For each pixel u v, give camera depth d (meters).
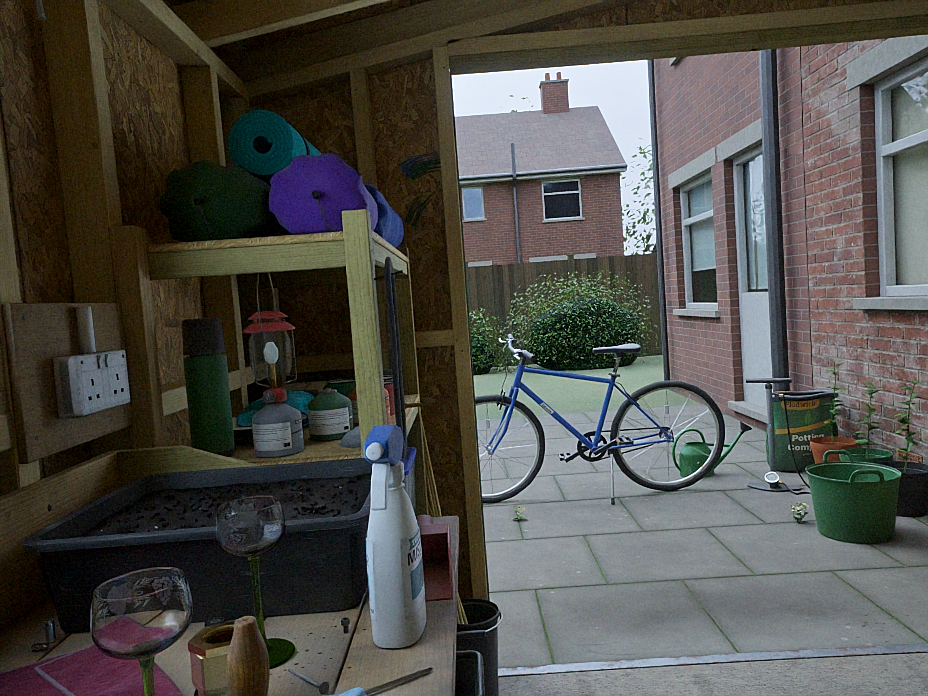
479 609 2.196
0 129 1.087
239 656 0.448
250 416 1.630
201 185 1.353
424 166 2.229
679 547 3.317
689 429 4.518
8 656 0.799
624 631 2.545
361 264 1.228
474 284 12.515
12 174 1.106
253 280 2.130
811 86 4.640
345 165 1.334
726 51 2.190
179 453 1.159
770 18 2.130
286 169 1.329
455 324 2.184
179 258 1.271
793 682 2.165
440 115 2.147
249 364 2.032
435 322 2.259
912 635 2.403
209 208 1.349
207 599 0.835
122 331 1.225
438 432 2.280
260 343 2.141
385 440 0.718
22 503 0.919
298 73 2.139
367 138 2.151
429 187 2.233
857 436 4.377
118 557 0.825
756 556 3.151
